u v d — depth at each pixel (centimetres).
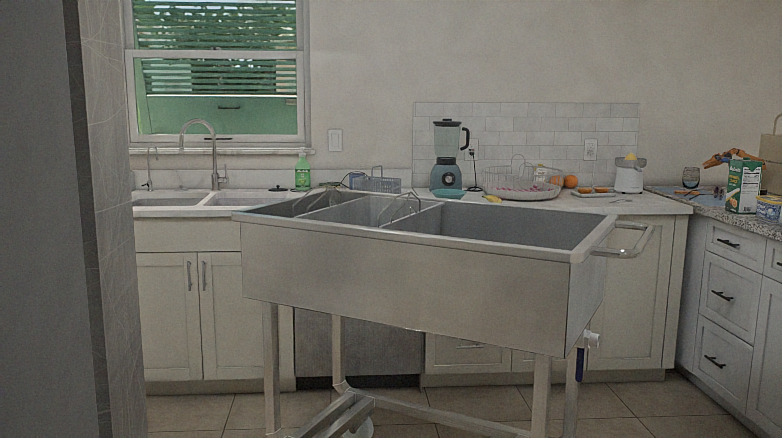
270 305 224.0
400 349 311.6
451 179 328.6
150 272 295.9
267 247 215.3
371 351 310.8
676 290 316.1
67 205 26.1
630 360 321.5
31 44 23.1
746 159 284.2
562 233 226.1
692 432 283.7
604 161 363.0
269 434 234.3
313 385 321.0
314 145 350.2
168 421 290.1
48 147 24.4
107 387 30.6
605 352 320.5
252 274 220.2
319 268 206.9
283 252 212.5
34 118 23.3
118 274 32.1
